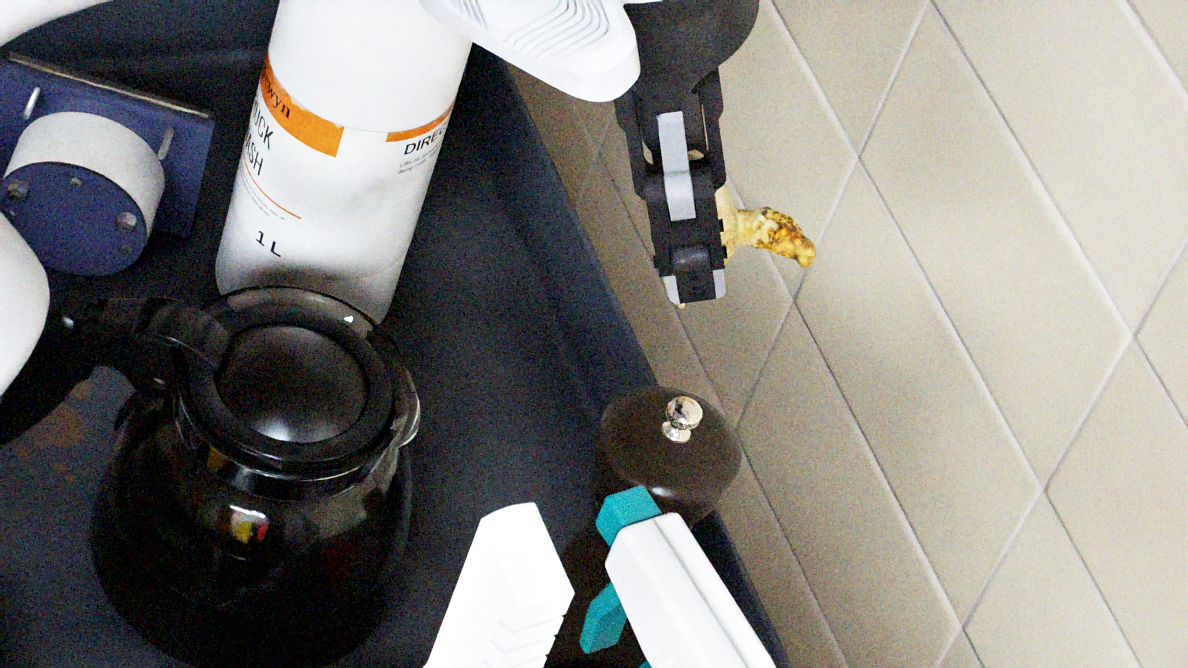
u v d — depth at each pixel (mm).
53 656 1188
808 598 1598
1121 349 1309
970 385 1426
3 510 1231
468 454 1319
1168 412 1279
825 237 1541
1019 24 1354
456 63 1228
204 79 1437
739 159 1618
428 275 1387
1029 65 1350
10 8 789
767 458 1624
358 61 1205
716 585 950
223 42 1444
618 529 963
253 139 1272
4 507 1232
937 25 1420
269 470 1130
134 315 1149
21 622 1195
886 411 1501
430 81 1221
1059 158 1336
